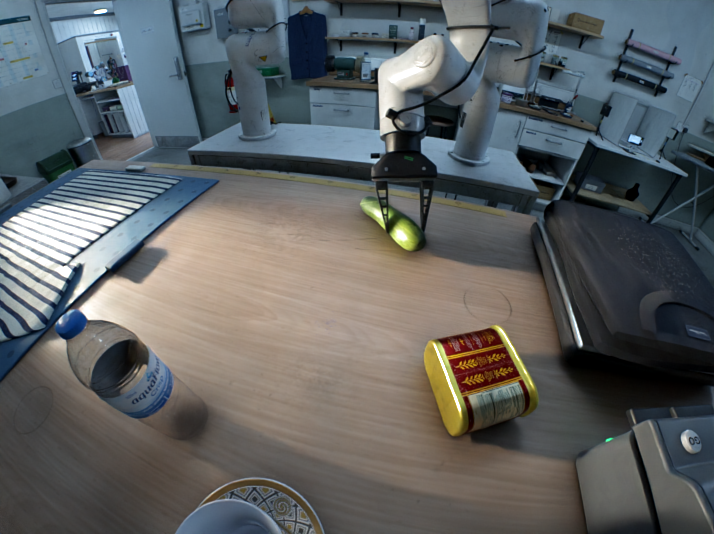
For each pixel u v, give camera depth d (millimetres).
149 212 506
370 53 2290
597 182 2138
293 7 2114
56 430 196
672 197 2229
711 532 73
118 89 3311
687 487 99
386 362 303
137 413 156
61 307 310
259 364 291
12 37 1292
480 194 664
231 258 419
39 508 139
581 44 1746
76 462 180
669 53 1502
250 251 434
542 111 1829
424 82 350
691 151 1906
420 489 206
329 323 339
